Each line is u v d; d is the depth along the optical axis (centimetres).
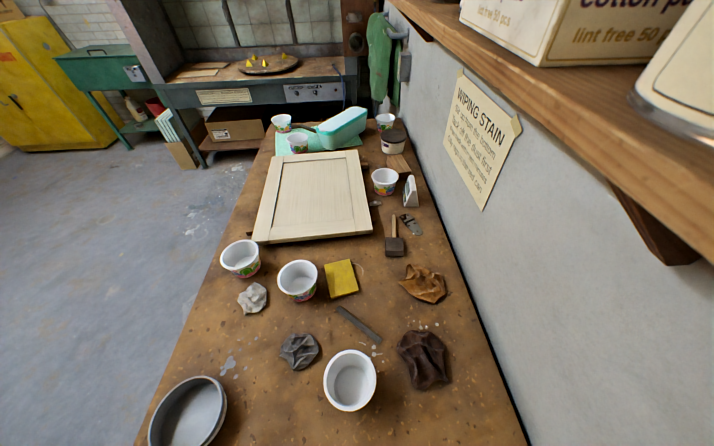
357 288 63.0
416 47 99.2
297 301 61.9
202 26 218.6
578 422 33.8
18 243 190.3
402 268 68.1
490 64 21.1
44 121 255.5
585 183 30.6
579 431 33.7
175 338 138.9
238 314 60.3
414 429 44.8
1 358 133.8
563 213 34.1
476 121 55.3
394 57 129.2
